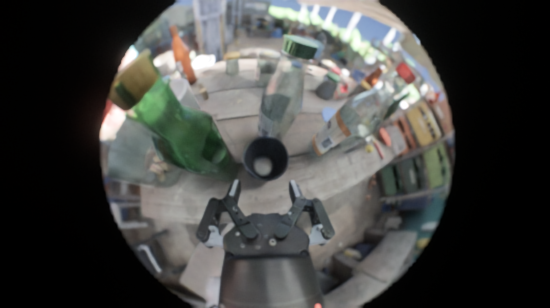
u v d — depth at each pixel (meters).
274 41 2.937
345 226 1.000
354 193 1.204
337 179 0.301
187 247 0.581
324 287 0.472
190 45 2.280
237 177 0.252
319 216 0.097
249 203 0.235
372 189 1.290
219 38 1.094
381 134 0.419
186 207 0.189
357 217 1.073
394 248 0.344
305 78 0.479
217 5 0.491
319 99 0.427
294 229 0.085
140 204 0.500
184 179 0.215
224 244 0.062
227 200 0.111
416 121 0.595
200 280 0.144
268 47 2.485
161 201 0.168
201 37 0.920
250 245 0.066
